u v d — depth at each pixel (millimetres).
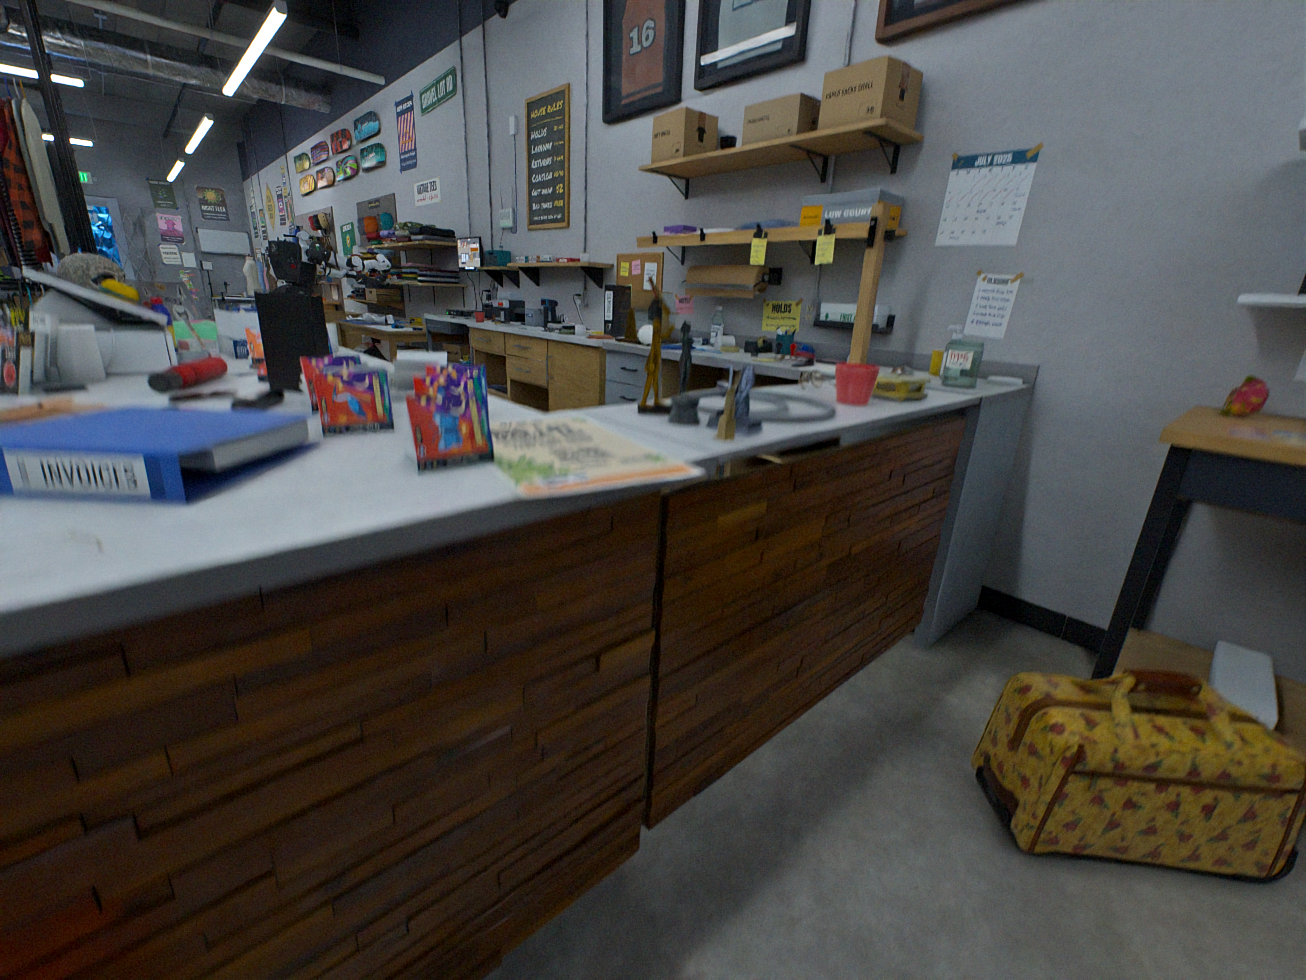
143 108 10060
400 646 678
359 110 6331
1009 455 2060
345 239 7493
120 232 10938
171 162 11056
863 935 1089
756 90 2641
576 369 3290
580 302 3843
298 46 7367
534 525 758
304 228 8836
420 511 648
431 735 741
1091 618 2027
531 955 1032
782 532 1199
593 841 1024
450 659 732
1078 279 1884
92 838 518
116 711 507
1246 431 1343
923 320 2272
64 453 621
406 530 624
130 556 516
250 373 1519
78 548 526
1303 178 1498
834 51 2344
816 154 2395
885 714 1681
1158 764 1141
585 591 856
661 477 806
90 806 517
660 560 980
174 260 11451
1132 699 1279
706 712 1187
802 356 2450
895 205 2192
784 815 1336
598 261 3712
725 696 1218
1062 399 1976
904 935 1092
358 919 744
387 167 6029
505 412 1185
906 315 2318
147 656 515
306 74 7487
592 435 1025
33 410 902
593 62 3416
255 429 752
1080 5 1762
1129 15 1686
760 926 1097
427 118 5148
